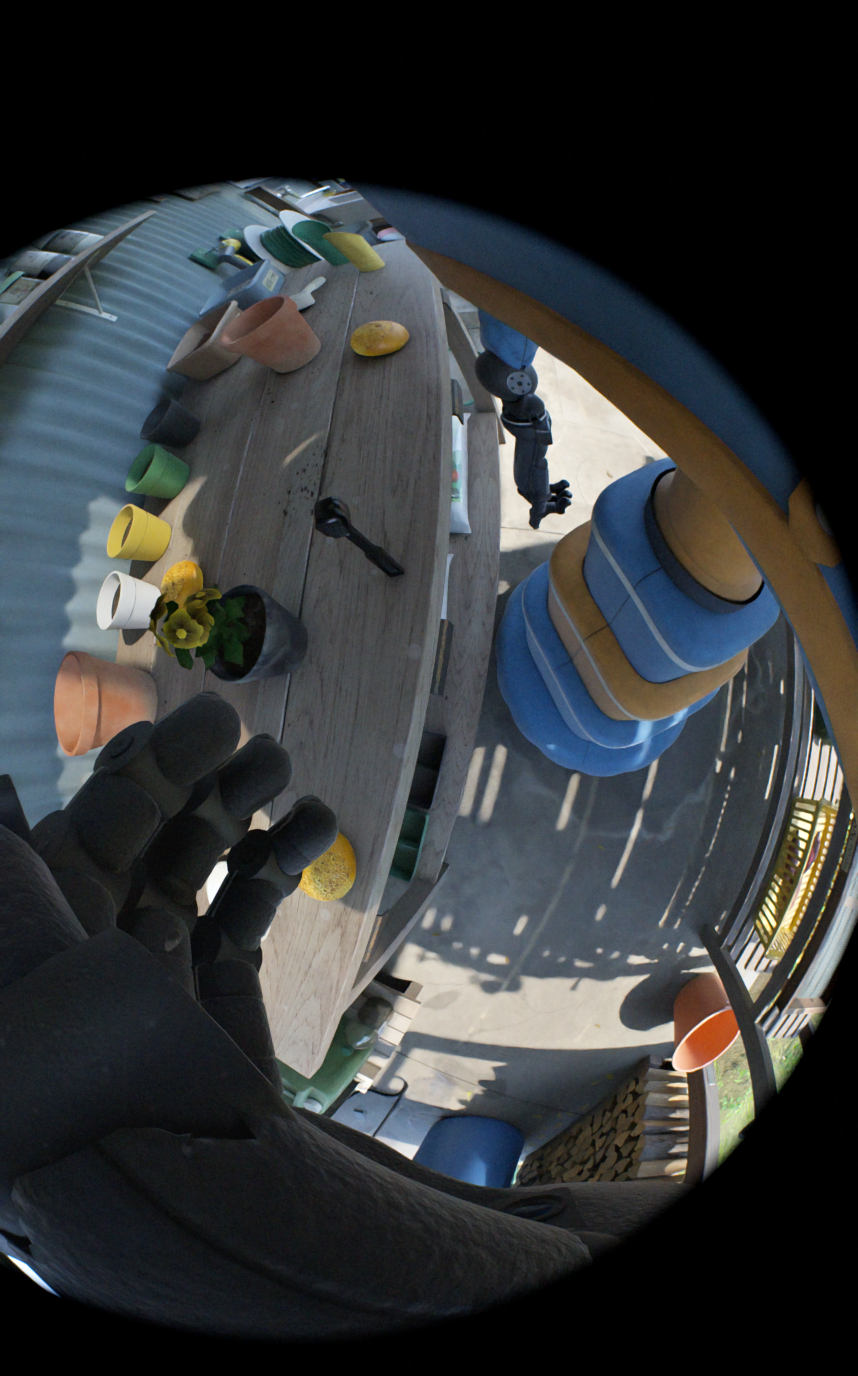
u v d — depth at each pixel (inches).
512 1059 35.20
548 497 12.06
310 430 12.26
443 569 11.07
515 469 12.13
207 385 16.23
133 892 2.70
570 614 13.22
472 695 32.23
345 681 12.94
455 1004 41.24
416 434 9.62
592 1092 25.56
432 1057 43.33
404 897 33.22
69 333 8.29
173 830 3.05
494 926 38.08
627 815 27.97
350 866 12.76
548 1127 28.48
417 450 9.78
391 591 11.45
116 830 2.29
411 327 7.77
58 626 20.11
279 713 14.90
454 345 15.38
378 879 13.08
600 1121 19.40
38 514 15.86
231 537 15.70
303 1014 15.94
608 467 21.61
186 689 18.50
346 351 10.10
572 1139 21.78
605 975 28.44
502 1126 32.70
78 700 20.00
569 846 32.38
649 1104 13.38
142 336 12.83
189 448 17.47
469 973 40.07
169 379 17.03
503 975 37.15
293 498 13.32
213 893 17.47
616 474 21.28
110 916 2.02
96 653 22.73
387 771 12.32
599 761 25.04
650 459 17.00
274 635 11.33
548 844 33.95
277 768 3.31
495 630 35.48
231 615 10.95
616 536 7.07
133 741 2.59
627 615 9.28
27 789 20.54
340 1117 56.53
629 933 27.05
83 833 2.15
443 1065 42.10
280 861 3.55
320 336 10.59
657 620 7.05
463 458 26.05
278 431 13.29
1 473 12.33
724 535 2.78
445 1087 41.67
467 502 27.92
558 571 12.88
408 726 11.70
